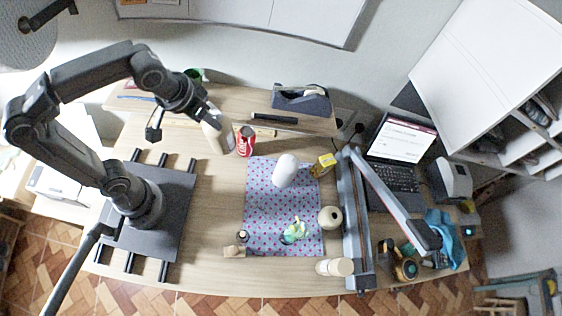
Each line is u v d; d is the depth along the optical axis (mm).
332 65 567
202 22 441
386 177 808
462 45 354
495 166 443
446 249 684
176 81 283
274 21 448
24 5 224
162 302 1101
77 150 262
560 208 966
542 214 1138
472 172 1132
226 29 476
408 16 404
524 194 1356
